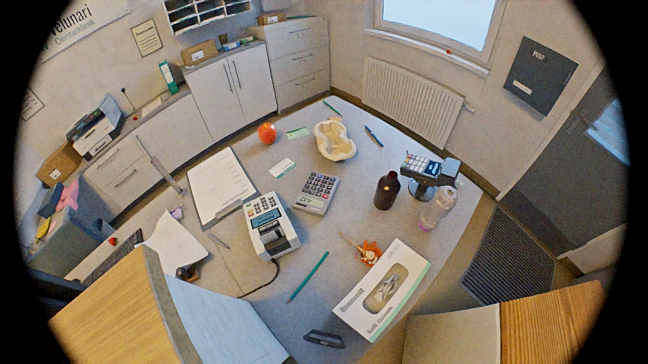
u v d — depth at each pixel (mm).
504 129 1035
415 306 954
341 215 560
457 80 1165
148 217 565
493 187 1339
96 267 407
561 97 553
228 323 235
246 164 701
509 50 699
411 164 554
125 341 79
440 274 1056
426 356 550
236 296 421
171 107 1271
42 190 604
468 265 1056
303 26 1597
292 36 1612
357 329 331
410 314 927
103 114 936
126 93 1134
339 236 521
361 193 603
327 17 1667
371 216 553
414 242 494
